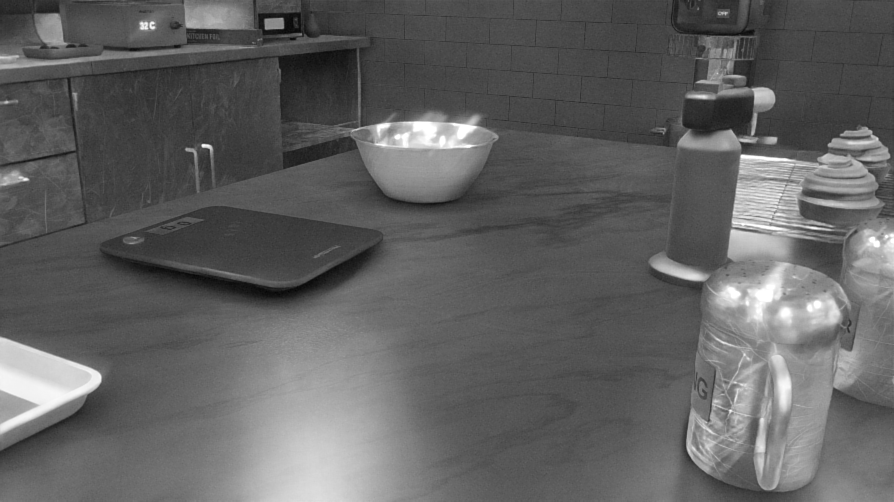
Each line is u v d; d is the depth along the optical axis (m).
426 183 0.948
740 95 0.707
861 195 0.830
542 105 3.259
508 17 3.230
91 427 0.481
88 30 2.742
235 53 2.864
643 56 3.014
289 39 3.351
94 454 0.454
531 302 0.682
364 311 0.657
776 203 1.010
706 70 2.729
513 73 3.283
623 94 3.088
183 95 2.726
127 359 0.567
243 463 0.448
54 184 2.362
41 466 0.442
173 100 2.692
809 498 0.426
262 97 3.063
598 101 3.143
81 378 0.508
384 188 0.983
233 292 0.692
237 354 0.578
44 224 2.355
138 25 2.669
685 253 0.730
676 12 2.447
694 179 0.709
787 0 2.734
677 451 0.467
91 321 0.629
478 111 3.404
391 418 0.497
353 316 0.647
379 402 0.515
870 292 0.510
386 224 0.893
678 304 0.683
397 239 0.842
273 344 0.595
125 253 0.732
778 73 2.807
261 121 3.080
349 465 0.448
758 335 0.406
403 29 3.474
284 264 0.708
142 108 2.588
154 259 0.718
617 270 0.762
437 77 3.455
